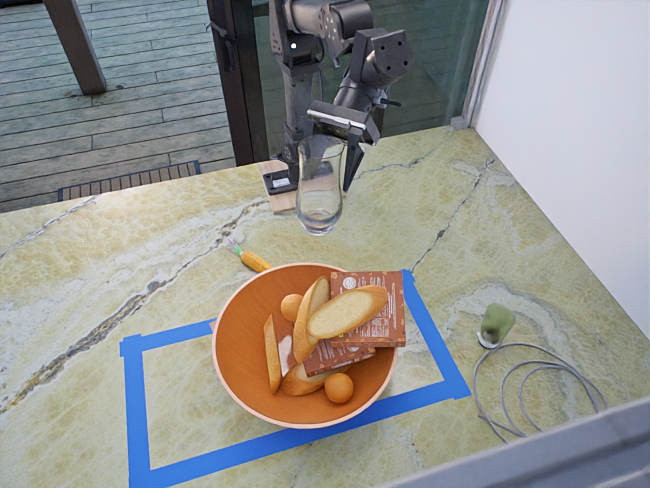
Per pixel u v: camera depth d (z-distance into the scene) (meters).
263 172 1.312
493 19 1.199
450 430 0.880
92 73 3.041
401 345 0.860
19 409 0.911
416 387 0.932
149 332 1.013
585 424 0.162
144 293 1.075
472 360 0.967
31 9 3.905
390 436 0.874
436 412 0.901
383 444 0.865
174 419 0.896
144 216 1.224
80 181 2.618
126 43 3.555
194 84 3.207
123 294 1.074
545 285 1.081
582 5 0.964
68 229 1.198
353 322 0.839
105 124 2.938
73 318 1.036
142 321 1.030
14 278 1.104
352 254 1.141
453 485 0.150
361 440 0.870
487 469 0.153
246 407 0.799
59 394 0.929
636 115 0.902
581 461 0.157
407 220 1.208
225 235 1.182
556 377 0.943
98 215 1.227
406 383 0.937
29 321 1.032
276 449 0.861
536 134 1.181
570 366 0.951
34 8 3.916
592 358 0.968
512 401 0.913
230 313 0.930
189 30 3.673
